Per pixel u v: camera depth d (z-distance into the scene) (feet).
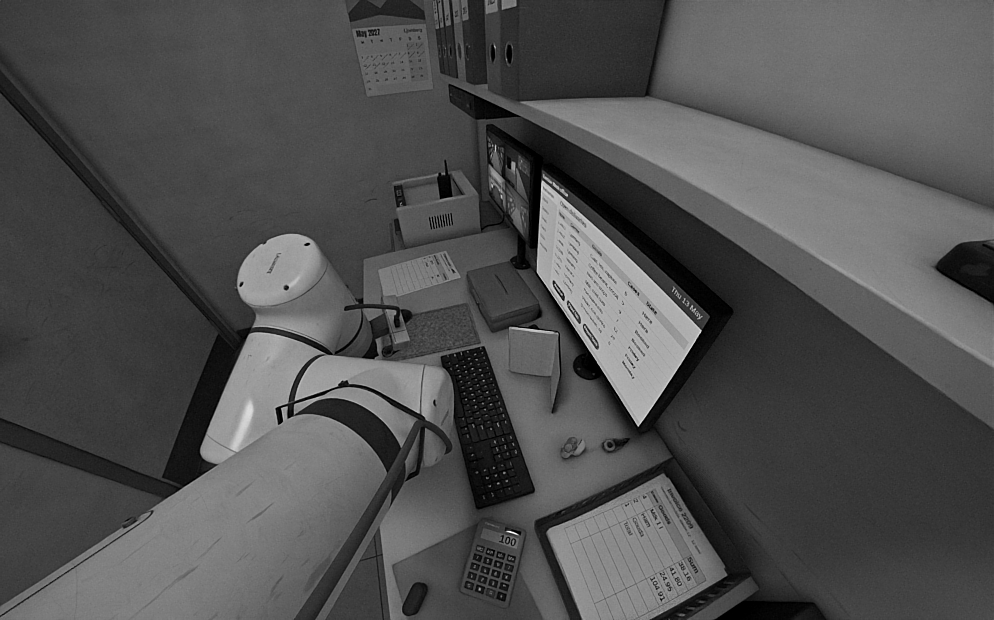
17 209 2.715
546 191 2.386
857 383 1.034
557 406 2.666
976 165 0.643
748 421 1.580
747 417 1.583
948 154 0.685
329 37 3.726
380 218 5.895
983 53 0.583
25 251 2.734
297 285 0.953
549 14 1.178
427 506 2.107
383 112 4.633
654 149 0.836
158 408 4.011
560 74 1.374
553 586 1.746
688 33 1.307
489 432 2.440
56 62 2.890
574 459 2.333
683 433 2.154
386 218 5.939
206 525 0.326
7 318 2.490
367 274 4.042
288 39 3.586
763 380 1.446
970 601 0.789
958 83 0.633
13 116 2.773
